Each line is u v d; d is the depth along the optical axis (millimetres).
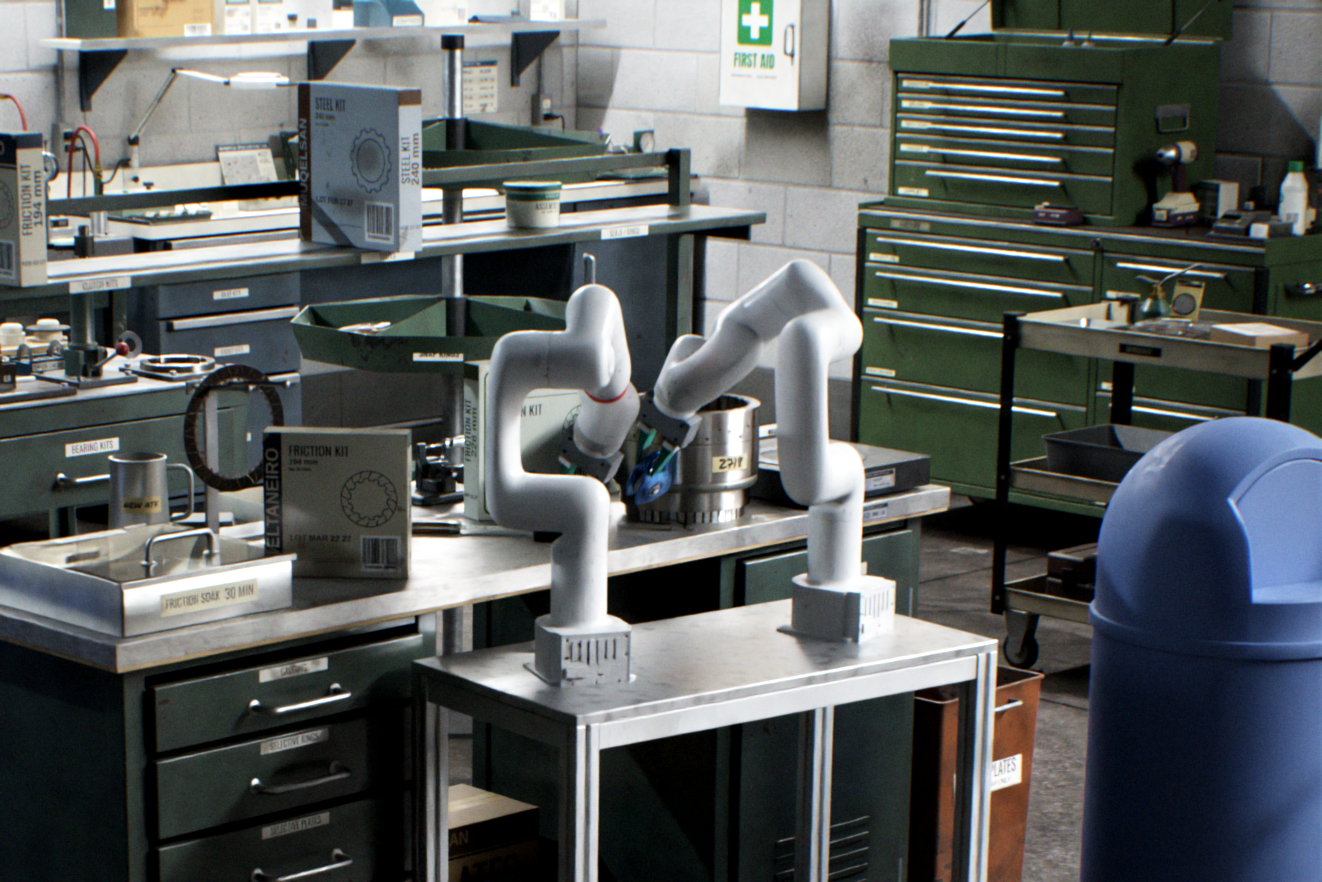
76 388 6528
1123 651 5214
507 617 5652
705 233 5816
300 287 10634
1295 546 5177
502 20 10909
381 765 4807
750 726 5348
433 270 11009
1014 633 8100
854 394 9830
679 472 5194
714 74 10871
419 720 4781
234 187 5184
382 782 4815
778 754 5409
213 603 4544
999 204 9434
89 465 6565
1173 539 5107
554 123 11319
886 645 4861
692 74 10944
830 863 5552
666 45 11007
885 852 5654
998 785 5926
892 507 5457
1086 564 8028
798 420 4762
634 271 10823
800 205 10696
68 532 7368
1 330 7088
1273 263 8715
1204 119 9323
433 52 10888
